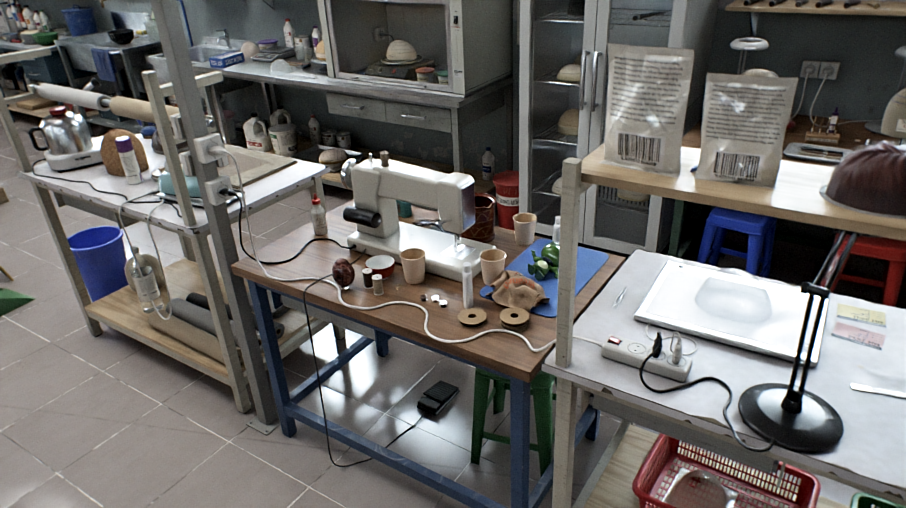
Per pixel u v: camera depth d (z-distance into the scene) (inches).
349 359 104.65
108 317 115.41
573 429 64.18
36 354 118.51
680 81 46.64
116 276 129.50
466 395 103.27
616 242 133.63
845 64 117.49
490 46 140.11
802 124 119.15
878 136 111.64
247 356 92.82
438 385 103.69
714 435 54.16
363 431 97.18
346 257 83.20
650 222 127.43
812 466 49.00
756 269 116.56
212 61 172.61
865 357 58.80
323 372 100.04
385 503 85.34
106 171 105.19
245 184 97.00
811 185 46.72
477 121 166.60
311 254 84.34
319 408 102.12
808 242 131.39
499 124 163.30
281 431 98.01
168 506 86.62
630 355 58.40
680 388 56.03
